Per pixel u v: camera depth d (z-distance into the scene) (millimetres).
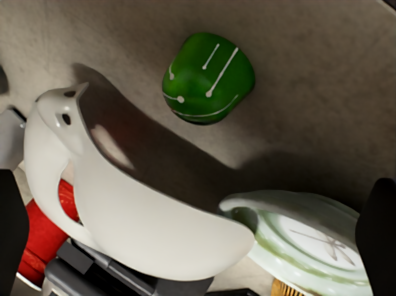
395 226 71
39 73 218
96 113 215
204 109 116
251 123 144
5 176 74
